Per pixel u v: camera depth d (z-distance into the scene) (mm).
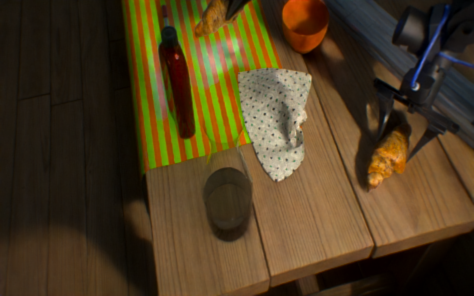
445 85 975
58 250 1659
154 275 1599
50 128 1939
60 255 1649
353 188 889
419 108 853
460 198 871
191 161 925
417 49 830
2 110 1988
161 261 820
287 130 923
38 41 2194
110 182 1794
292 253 821
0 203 1762
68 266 1627
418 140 938
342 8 1105
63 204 1751
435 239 868
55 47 2173
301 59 1061
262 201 875
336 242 830
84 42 2187
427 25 799
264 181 897
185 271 809
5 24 2253
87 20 2263
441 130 838
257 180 899
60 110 1982
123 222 1707
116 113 1967
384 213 857
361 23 1071
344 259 835
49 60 2131
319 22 1074
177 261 819
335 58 1059
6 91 2041
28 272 1622
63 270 1621
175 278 803
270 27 1117
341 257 824
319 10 1067
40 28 2238
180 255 824
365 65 1045
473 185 884
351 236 835
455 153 920
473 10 743
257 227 862
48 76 2082
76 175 1815
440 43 801
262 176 903
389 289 1407
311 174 903
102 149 1874
